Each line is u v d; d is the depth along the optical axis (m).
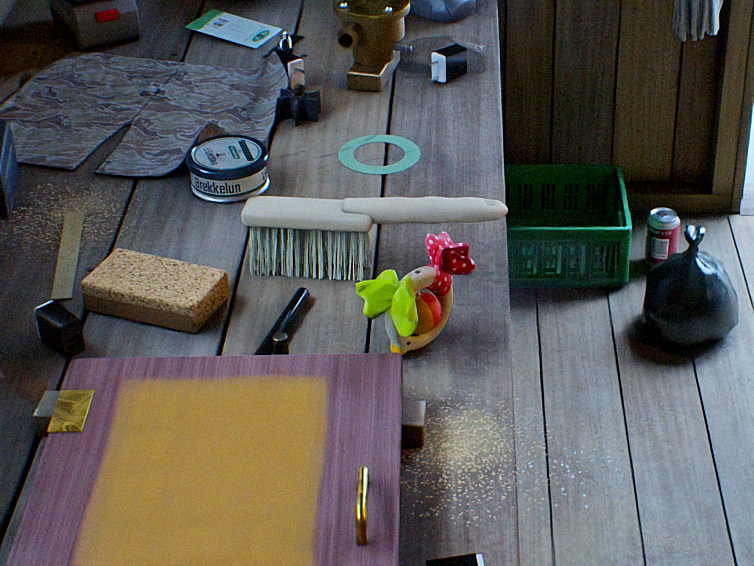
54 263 1.341
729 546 2.329
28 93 1.615
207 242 1.379
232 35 1.755
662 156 3.165
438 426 1.163
